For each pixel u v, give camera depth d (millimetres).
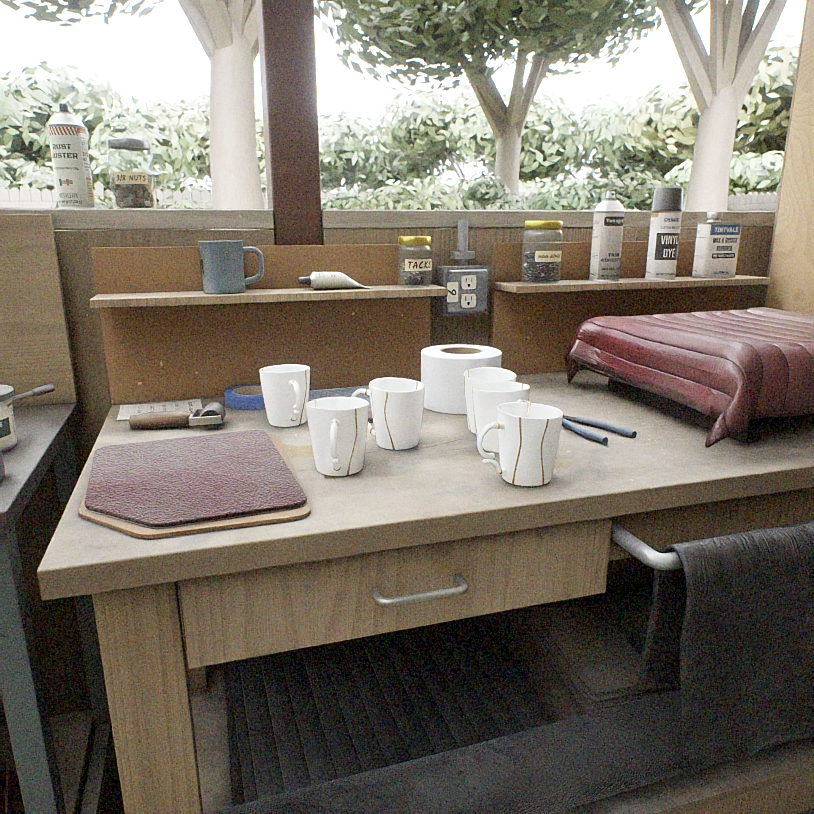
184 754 820
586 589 919
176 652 782
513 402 922
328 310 1377
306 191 1342
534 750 1100
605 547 909
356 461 922
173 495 825
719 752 907
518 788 1056
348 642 1547
